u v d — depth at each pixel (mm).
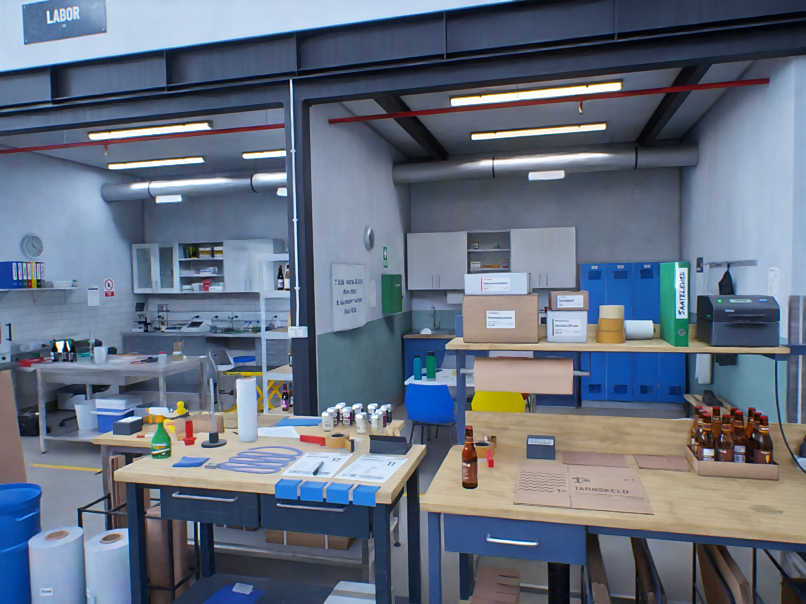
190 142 6838
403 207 7693
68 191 7682
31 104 5222
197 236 8868
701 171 6159
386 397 6841
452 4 4201
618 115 6027
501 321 2331
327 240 5068
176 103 4880
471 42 4228
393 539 3542
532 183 7570
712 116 5728
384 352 6772
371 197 6321
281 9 4536
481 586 2327
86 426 5789
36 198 7203
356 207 5831
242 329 8760
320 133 4930
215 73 4764
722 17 3810
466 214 7810
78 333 7828
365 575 2952
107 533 2661
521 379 2332
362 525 2122
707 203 5932
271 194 8518
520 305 2310
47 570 2543
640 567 2086
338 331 5315
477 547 1942
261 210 8573
